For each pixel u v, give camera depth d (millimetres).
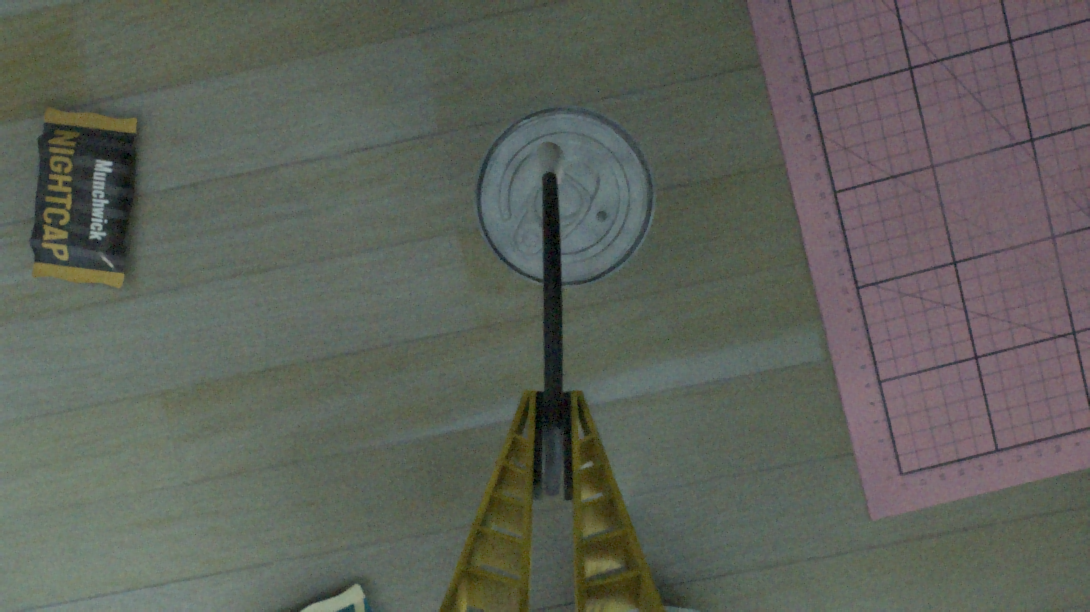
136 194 357
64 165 343
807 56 340
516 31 346
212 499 367
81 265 352
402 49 349
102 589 372
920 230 345
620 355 356
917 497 354
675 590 364
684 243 351
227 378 363
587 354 357
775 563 361
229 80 352
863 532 359
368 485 364
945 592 360
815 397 355
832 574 361
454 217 354
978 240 344
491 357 358
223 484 367
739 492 359
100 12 351
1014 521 356
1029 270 345
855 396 351
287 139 353
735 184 349
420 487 364
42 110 356
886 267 346
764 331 353
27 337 364
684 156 348
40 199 347
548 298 165
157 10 351
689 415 357
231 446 365
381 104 351
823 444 356
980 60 338
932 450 352
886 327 348
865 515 358
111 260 350
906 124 341
